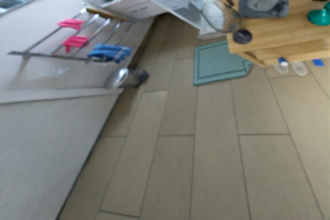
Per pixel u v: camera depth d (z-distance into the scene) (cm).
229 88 85.6
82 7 117.4
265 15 35.6
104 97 102.9
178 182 60.8
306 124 61.1
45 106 77.3
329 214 43.3
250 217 47.9
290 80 77.1
